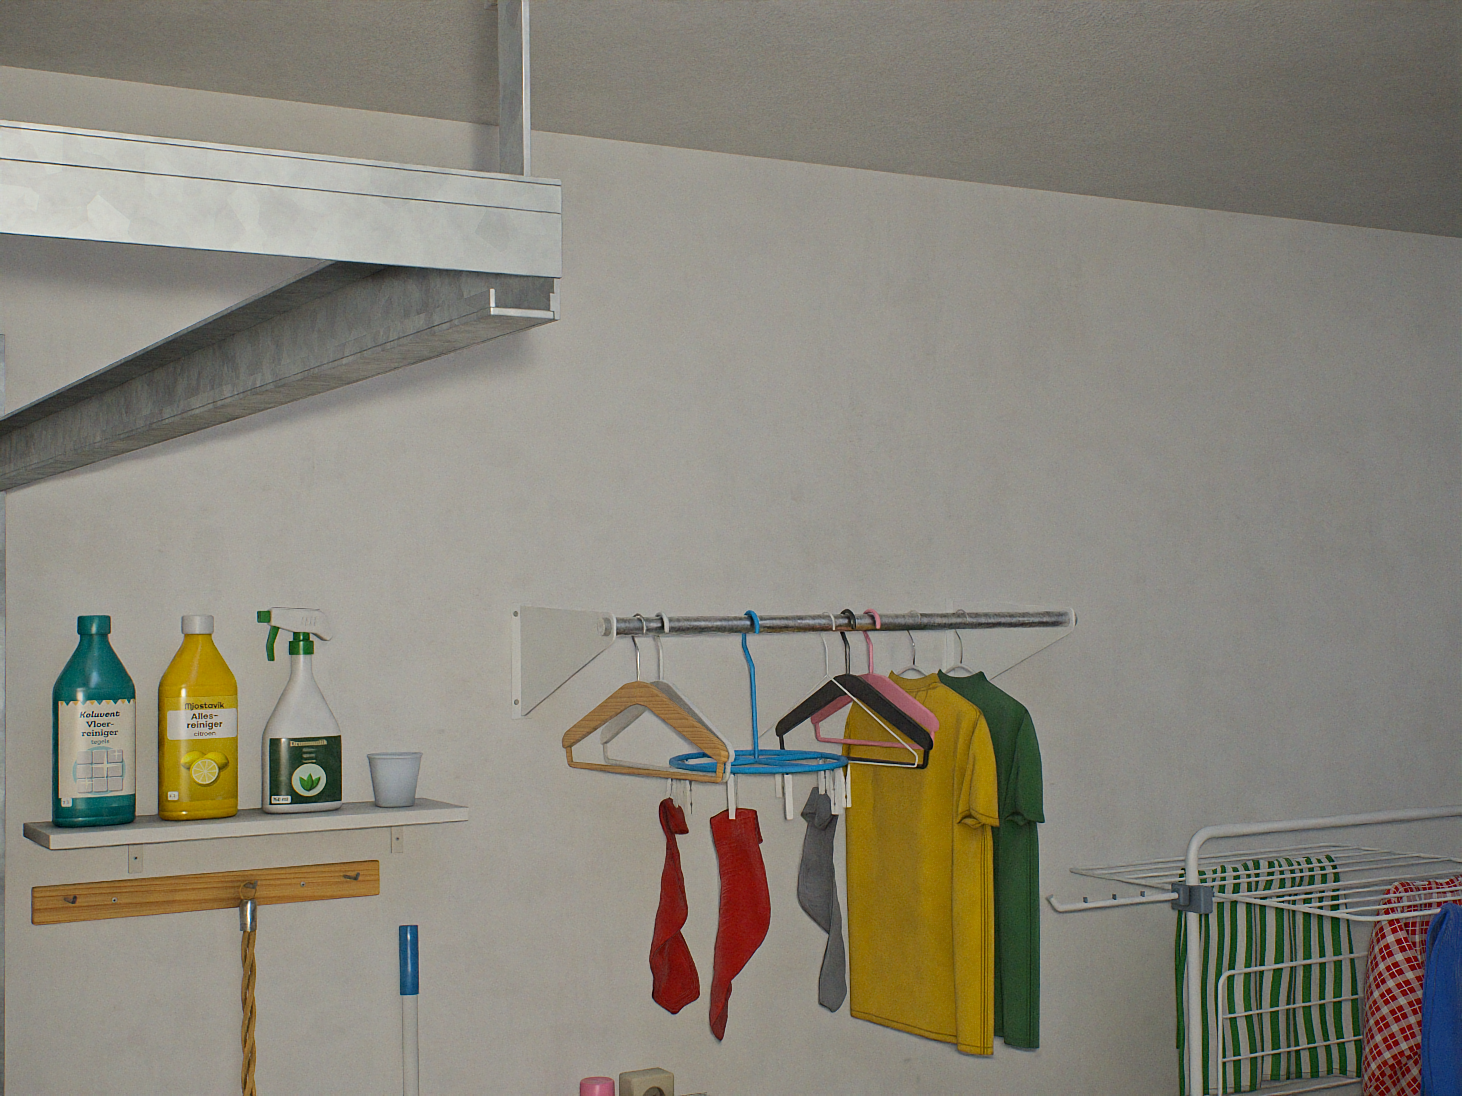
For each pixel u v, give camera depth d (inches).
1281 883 131.71
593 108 111.19
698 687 120.38
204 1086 105.06
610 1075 116.70
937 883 112.03
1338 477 147.54
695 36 97.44
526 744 114.69
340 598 109.48
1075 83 107.15
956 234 130.96
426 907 111.40
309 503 108.78
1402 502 150.77
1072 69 104.34
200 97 106.54
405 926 109.79
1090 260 136.50
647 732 118.58
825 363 125.60
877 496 127.25
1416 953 118.82
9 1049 100.34
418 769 106.88
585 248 117.53
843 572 125.79
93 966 102.45
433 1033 111.39
